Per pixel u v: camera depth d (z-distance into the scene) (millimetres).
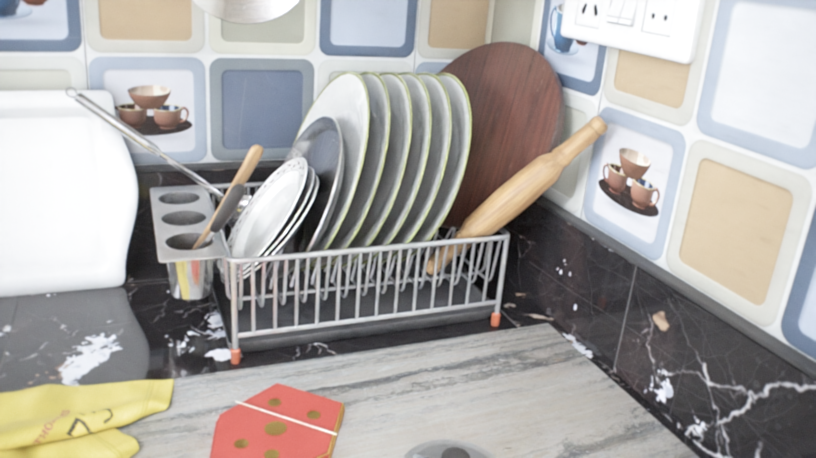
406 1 983
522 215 957
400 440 645
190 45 888
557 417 698
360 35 975
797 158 563
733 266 637
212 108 929
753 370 602
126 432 620
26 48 813
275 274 726
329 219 749
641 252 756
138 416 631
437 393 722
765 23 583
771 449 587
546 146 823
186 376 714
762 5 584
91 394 662
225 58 912
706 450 660
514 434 667
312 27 943
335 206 800
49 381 682
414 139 827
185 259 687
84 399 652
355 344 804
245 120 954
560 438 666
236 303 720
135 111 892
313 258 779
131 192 880
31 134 841
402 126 799
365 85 775
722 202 645
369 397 706
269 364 749
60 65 835
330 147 812
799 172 563
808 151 553
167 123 914
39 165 849
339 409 666
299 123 987
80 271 871
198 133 934
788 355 569
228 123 946
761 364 593
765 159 595
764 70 588
